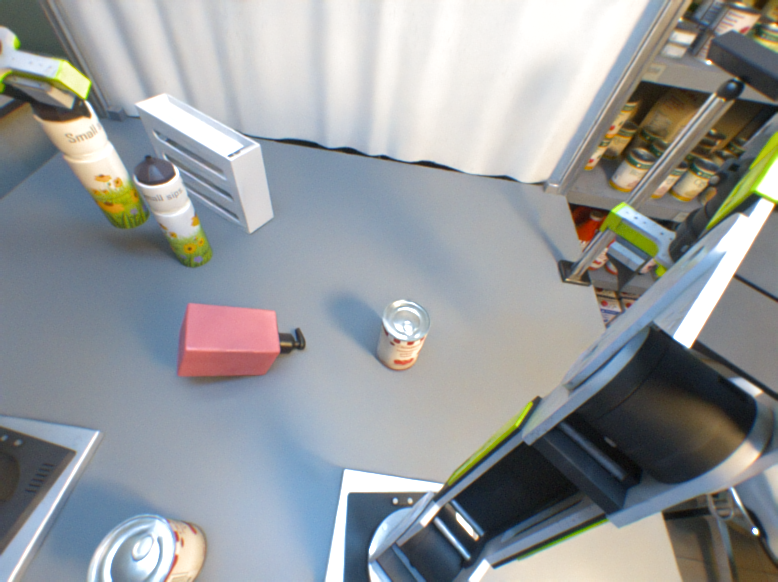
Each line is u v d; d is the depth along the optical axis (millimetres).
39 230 696
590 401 165
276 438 517
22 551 401
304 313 648
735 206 157
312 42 787
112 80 889
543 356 648
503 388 602
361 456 515
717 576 1220
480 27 725
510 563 458
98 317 600
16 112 1264
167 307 625
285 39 787
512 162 951
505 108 828
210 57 833
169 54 842
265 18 752
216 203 789
